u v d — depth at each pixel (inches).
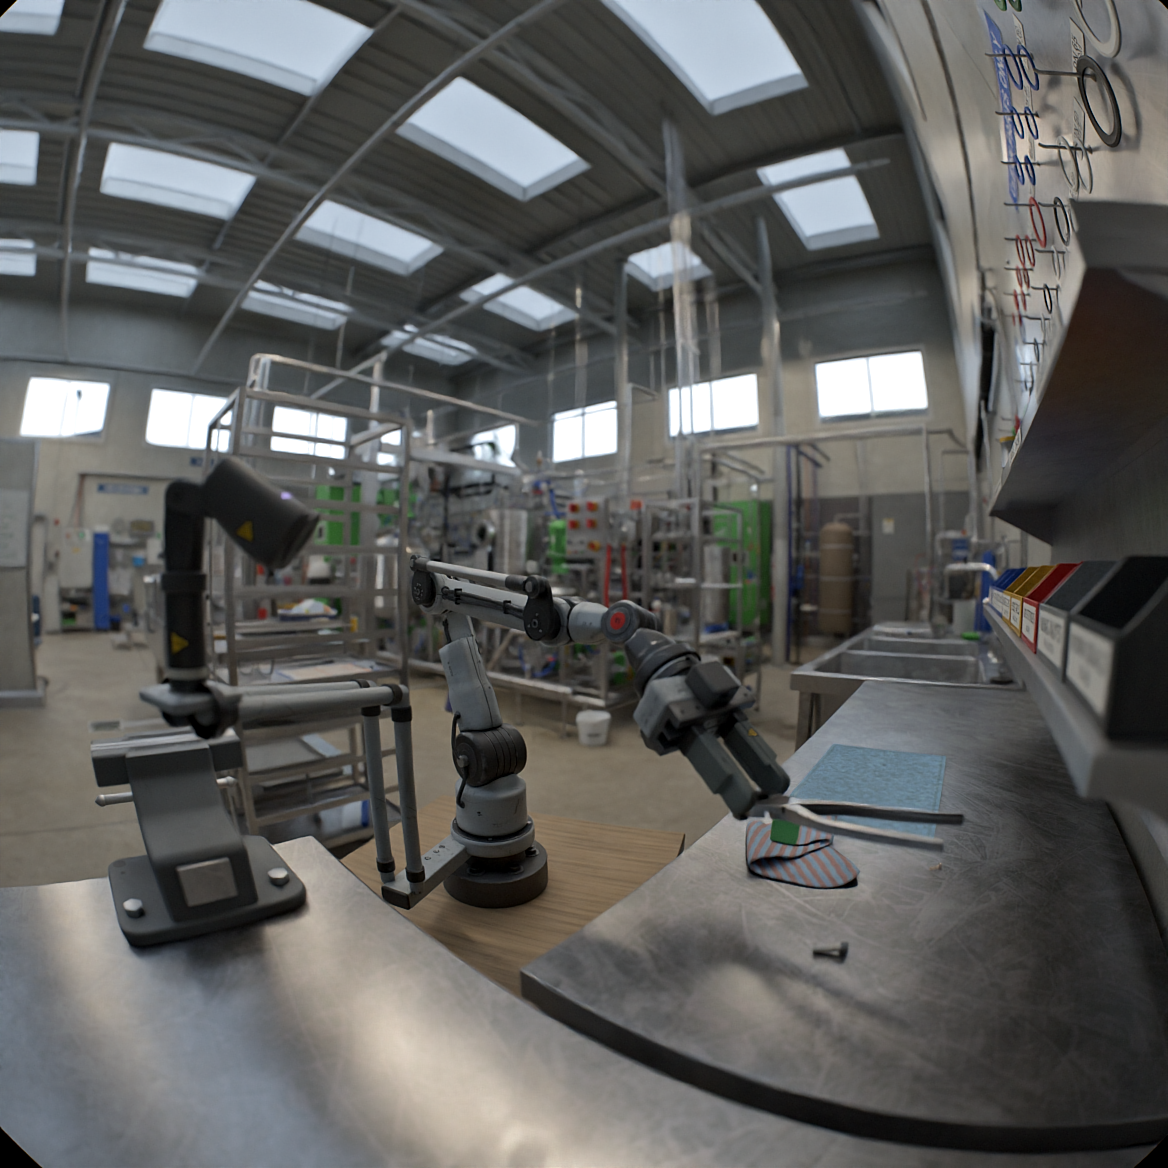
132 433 297.01
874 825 19.05
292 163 188.62
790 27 117.02
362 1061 7.68
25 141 88.36
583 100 160.70
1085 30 4.15
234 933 11.13
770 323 244.41
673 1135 6.20
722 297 354.34
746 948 12.56
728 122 181.40
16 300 194.60
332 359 430.11
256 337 370.39
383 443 201.24
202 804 13.27
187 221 208.52
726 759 16.21
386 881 21.58
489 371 513.37
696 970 11.78
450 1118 6.48
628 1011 10.27
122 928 8.84
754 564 322.27
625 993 10.98
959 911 12.14
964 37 18.25
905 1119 5.31
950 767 24.40
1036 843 14.64
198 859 11.13
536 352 470.55
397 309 354.55
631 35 133.02
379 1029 8.87
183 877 10.49
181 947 9.65
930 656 61.45
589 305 383.41
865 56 121.99
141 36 72.13
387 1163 4.92
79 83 72.54
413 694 188.06
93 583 265.38
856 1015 8.96
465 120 191.16
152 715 127.09
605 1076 8.04
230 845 12.09
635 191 242.10
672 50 146.75
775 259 300.18
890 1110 5.61
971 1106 4.80
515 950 21.58
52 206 138.98
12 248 130.67
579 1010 10.62
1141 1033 3.79
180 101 118.80
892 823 18.96
